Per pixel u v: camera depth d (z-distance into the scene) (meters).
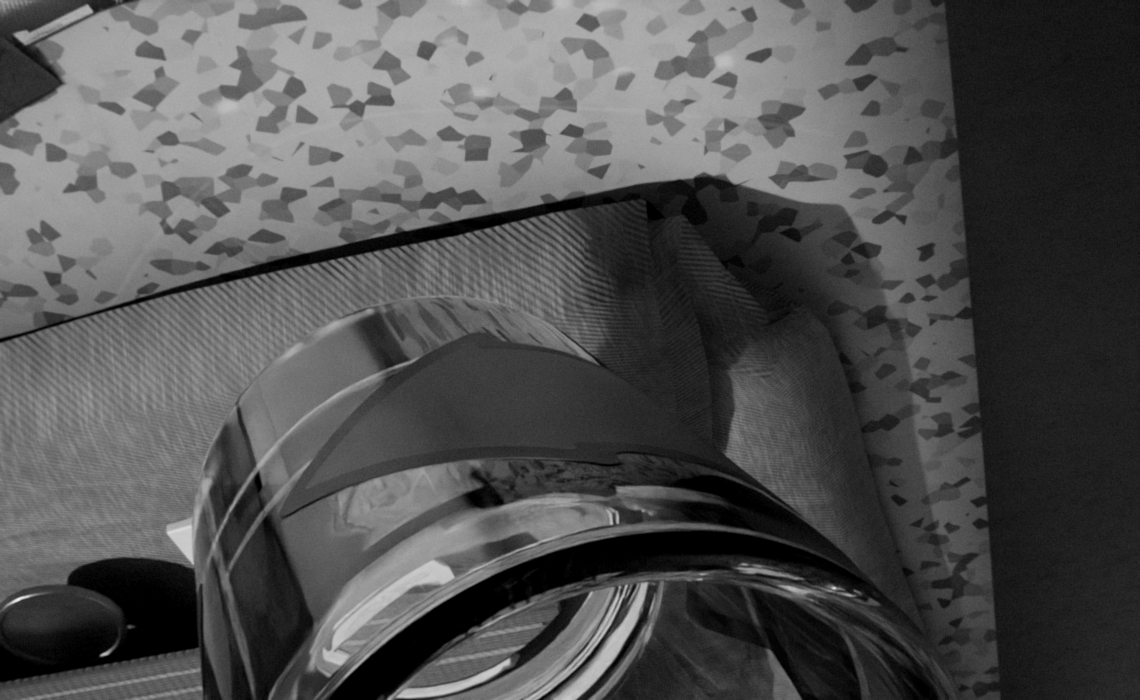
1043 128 0.766
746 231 0.449
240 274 0.450
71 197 0.432
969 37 0.796
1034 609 0.661
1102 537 0.671
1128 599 0.657
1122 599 0.657
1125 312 0.716
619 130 0.428
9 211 0.434
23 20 0.398
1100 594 0.660
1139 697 0.638
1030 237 0.740
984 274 0.735
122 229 0.439
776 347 0.448
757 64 0.418
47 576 0.468
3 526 0.448
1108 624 0.653
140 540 0.460
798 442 0.466
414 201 0.439
